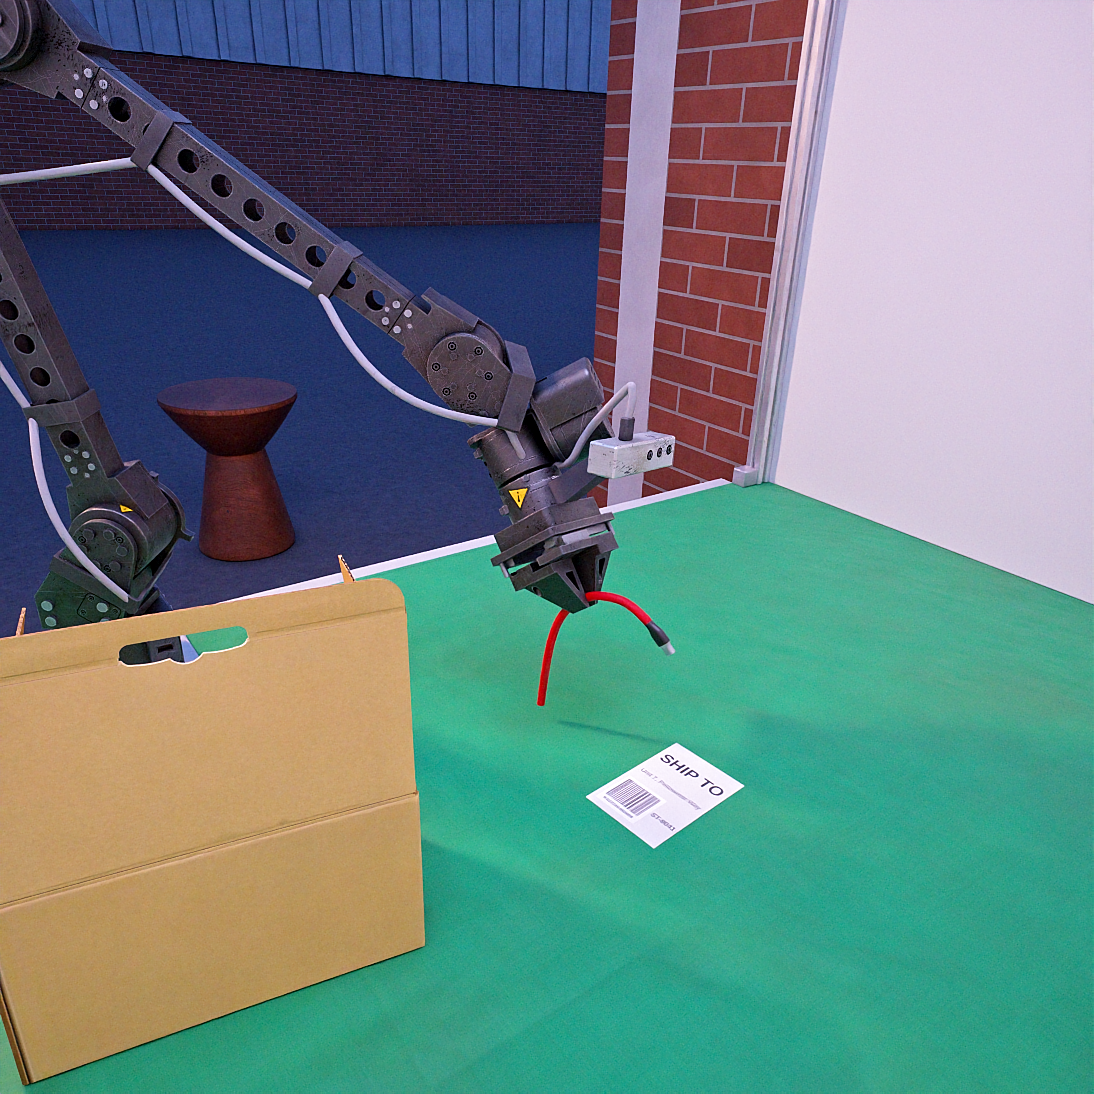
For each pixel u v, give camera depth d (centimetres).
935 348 115.8
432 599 103.0
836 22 117.1
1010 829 70.3
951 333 113.6
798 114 121.6
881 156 116.1
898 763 77.5
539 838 67.6
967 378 113.1
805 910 62.0
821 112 121.3
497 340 73.6
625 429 66.2
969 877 65.5
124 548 75.2
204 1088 49.5
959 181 108.6
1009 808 72.6
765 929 60.4
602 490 262.6
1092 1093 50.9
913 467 122.2
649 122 214.0
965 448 115.4
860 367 125.5
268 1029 52.7
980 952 59.4
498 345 73.0
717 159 199.3
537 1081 50.2
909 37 109.9
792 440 138.4
